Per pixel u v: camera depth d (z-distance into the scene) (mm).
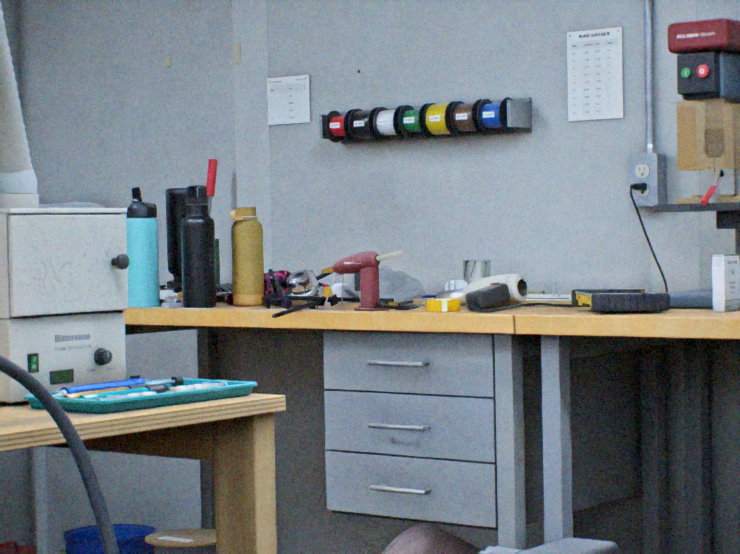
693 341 3609
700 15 3654
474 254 4032
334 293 3826
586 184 3839
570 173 3864
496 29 3974
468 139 4032
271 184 4413
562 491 3162
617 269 3798
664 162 3707
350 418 3466
